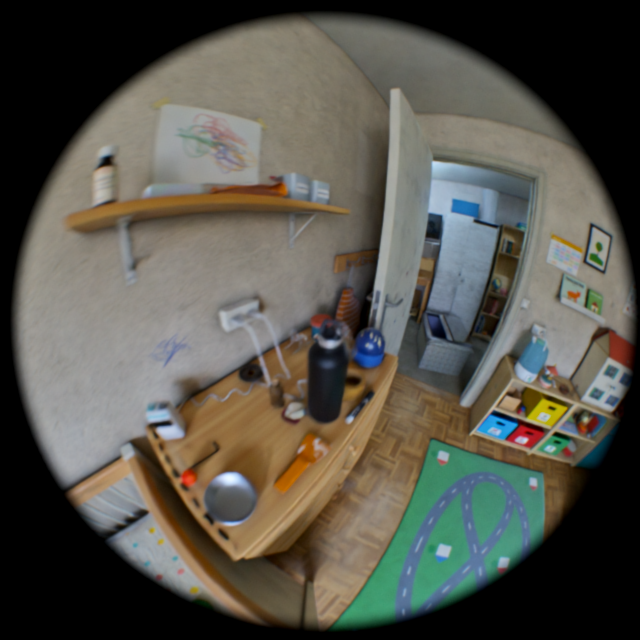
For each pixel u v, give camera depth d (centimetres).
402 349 235.5
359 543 63.1
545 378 80.4
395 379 187.6
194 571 11.9
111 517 18.7
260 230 55.3
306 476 34.5
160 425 32.5
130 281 29.4
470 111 61.8
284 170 52.7
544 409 79.0
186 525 26.0
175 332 42.6
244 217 49.0
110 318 27.3
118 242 24.8
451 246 237.5
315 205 46.0
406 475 100.8
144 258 31.0
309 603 18.8
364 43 30.5
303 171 59.0
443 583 30.0
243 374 57.5
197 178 33.4
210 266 46.0
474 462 98.8
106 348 27.3
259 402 52.1
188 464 31.7
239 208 39.0
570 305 68.0
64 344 18.0
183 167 29.3
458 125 75.7
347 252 104.0
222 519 21.9
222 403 49.8
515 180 130.7
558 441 76.3
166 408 33.5
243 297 58.7
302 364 68.7
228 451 37.3
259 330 68.9
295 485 32.4
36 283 10.5
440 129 84.6
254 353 70.1
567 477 50.6
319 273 88.8
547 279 81.5
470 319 247.4
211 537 31.0
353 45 32.8
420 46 24.4
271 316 72.0
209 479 30.0
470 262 225.4
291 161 53.1
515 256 193.0
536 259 83.1
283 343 79.4
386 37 24.0
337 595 34.7
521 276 94.3
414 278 131.8
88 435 22.0
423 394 168.4
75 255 17.3
